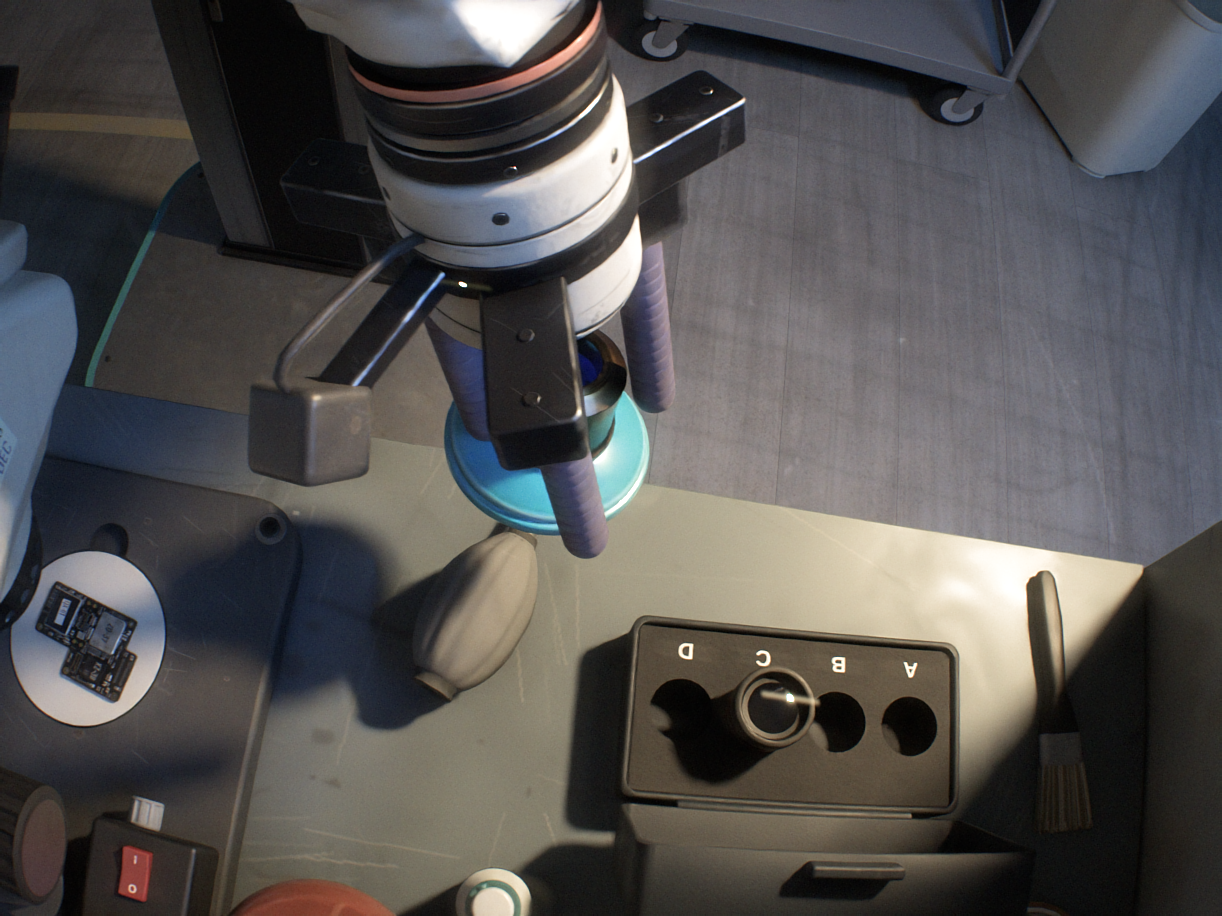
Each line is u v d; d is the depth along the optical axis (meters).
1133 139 1.614
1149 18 1.393
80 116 1.556
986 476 1.454
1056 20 1.637
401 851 0.470
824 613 0.544
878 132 1.711
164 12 0.807
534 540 0.512
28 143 1.524
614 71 1.699
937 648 0.512
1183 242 1.713
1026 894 0.379
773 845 0.461
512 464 0.246
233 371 1.107
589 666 0.519
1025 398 1.519
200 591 0.487
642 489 0.562
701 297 1.523
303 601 0.515
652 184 0.293
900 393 1.495
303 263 1.166
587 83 0.228
